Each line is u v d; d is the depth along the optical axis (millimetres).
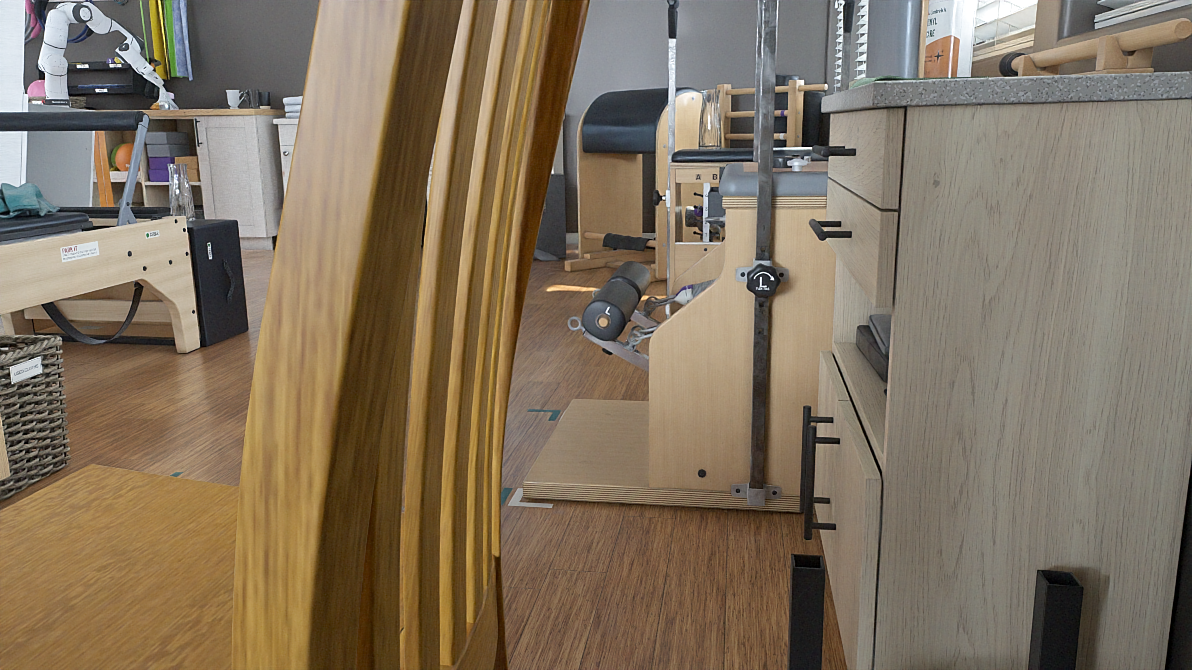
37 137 4462
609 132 4525
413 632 480
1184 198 908
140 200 6272
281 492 360
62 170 4458
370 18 316
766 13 1559
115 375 2873
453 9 337
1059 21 1448
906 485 1016
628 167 4947
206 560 649
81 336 3198
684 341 1732
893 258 966
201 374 2867
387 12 315
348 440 361
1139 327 941
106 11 6041
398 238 351
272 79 5958
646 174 5698
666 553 1625
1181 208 910
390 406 410
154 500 752
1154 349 943
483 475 580
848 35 3194
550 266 4949
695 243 3195
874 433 1111
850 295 1552
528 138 597
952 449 999
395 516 434
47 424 2020
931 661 1056
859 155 1135
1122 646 1016
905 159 941
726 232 1675
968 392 983
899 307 975
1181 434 957
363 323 347
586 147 4683
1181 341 937
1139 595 1000
